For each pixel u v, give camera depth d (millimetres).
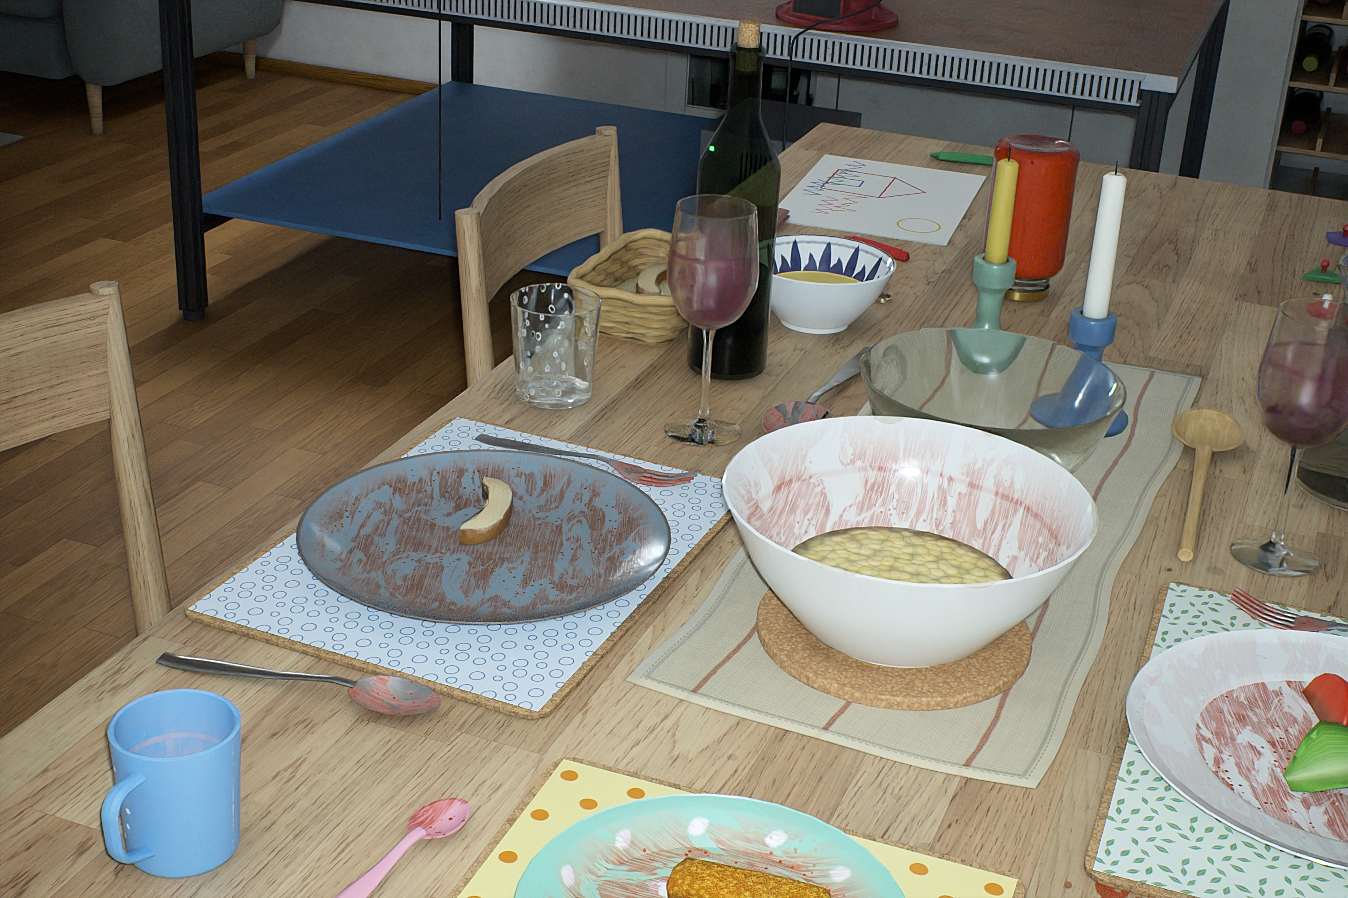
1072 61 2938
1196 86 4082
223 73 5598
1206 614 1314
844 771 1122
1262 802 1094
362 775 1093
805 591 1158
